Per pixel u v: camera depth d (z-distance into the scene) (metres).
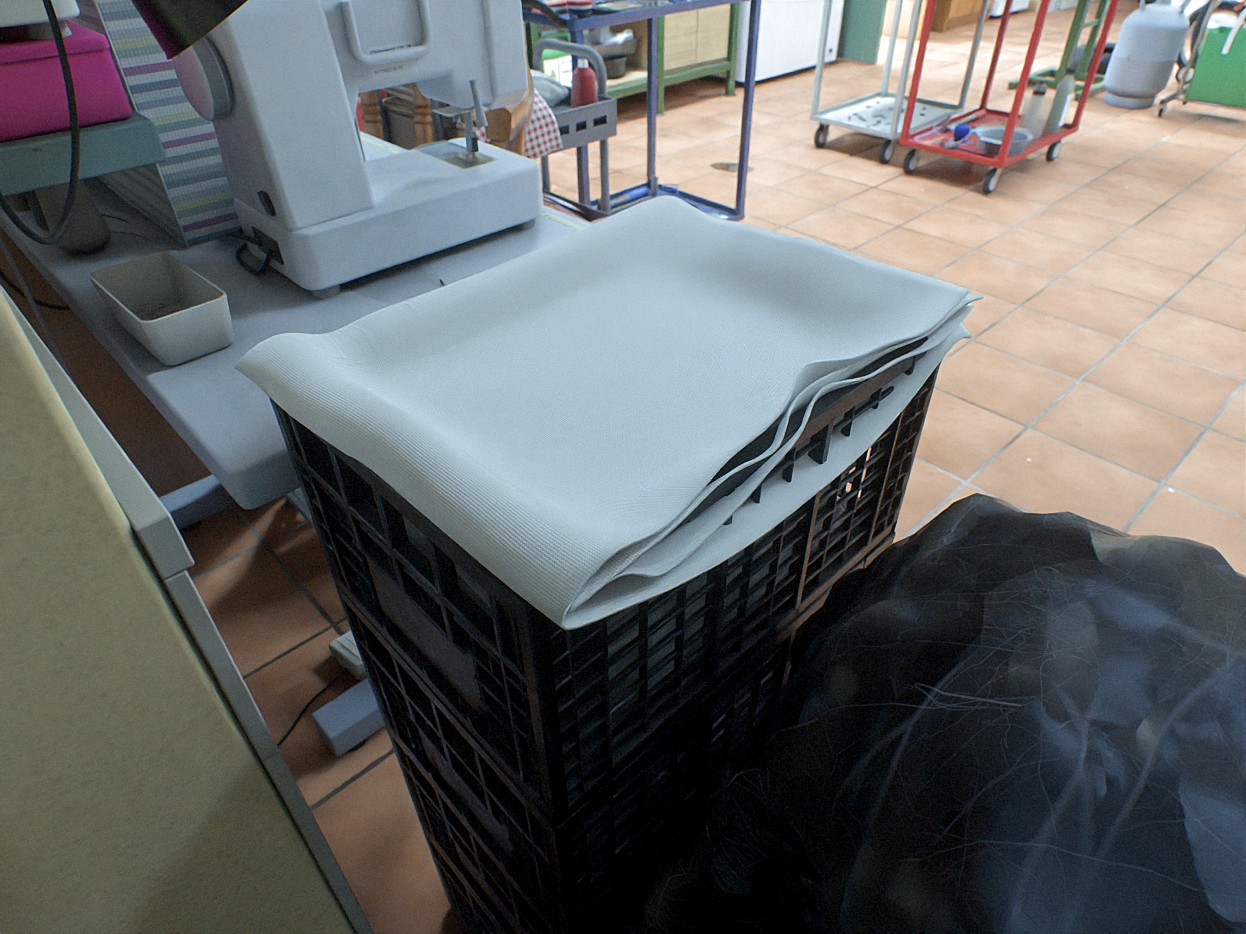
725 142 3.781
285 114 0.711
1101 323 2.320
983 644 0.356
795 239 0.654
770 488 0.509
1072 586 0.391
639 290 0.671
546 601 0.359
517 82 0.867
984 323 2.328
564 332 0.618
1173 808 0.302
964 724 0.326
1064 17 6.373
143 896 0.402
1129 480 1.749
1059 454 1.826
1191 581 0.401
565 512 0.421
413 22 0.767
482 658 0.476
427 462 0.429
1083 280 2.548
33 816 0.338
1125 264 2.641
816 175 3.389
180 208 0.891
